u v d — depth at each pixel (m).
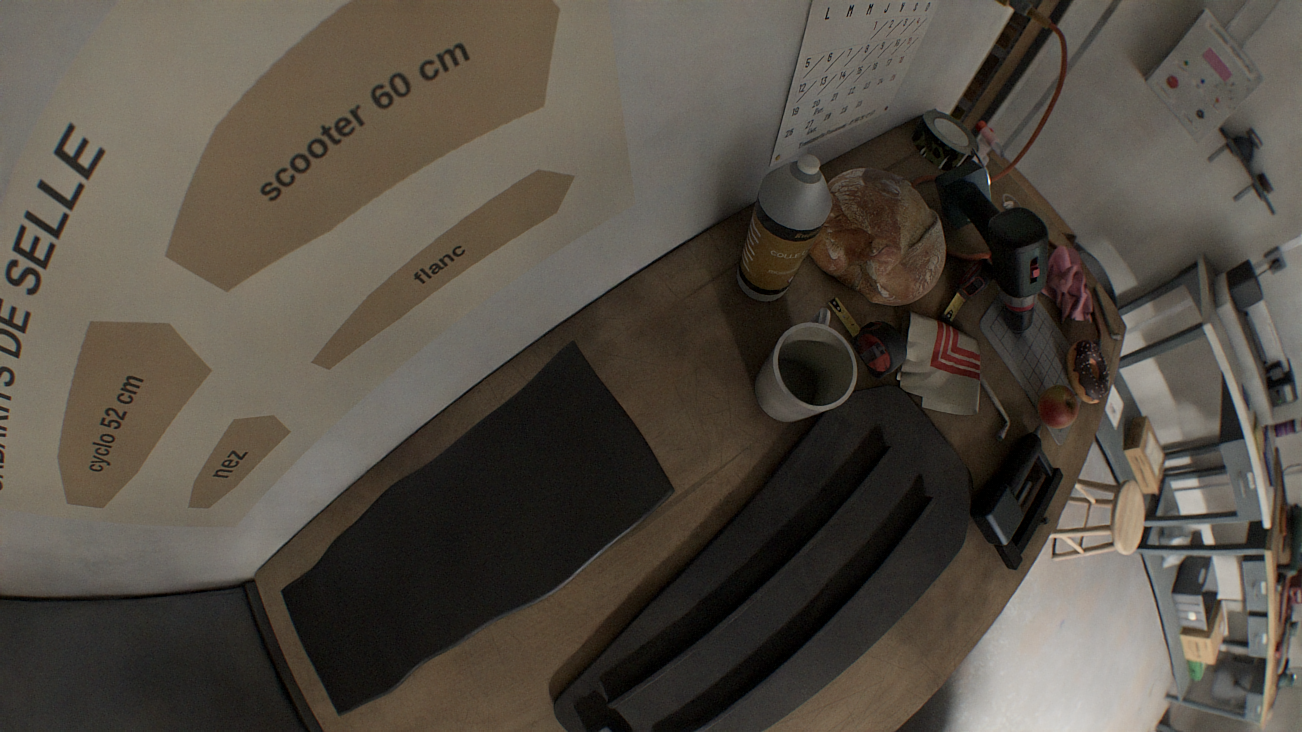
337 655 0.267
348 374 0.228
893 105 0.463
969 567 0.306
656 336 0.403
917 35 0.315
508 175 0.207
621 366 0.392
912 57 0.357
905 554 0.308
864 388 0.380
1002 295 0.356
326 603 0.290
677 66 0.217
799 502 0.332
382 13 0.086
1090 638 0.811
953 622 0.285
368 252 0.174
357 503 0.338
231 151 0.076
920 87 0.458
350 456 0.310
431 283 0.231
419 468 0.355
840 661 0.275
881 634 0.281
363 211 0.153
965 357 0.373
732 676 0.276
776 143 0.372
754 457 0.359
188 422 0.122
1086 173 0.913
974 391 0.352
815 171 0.247
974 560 0.308
